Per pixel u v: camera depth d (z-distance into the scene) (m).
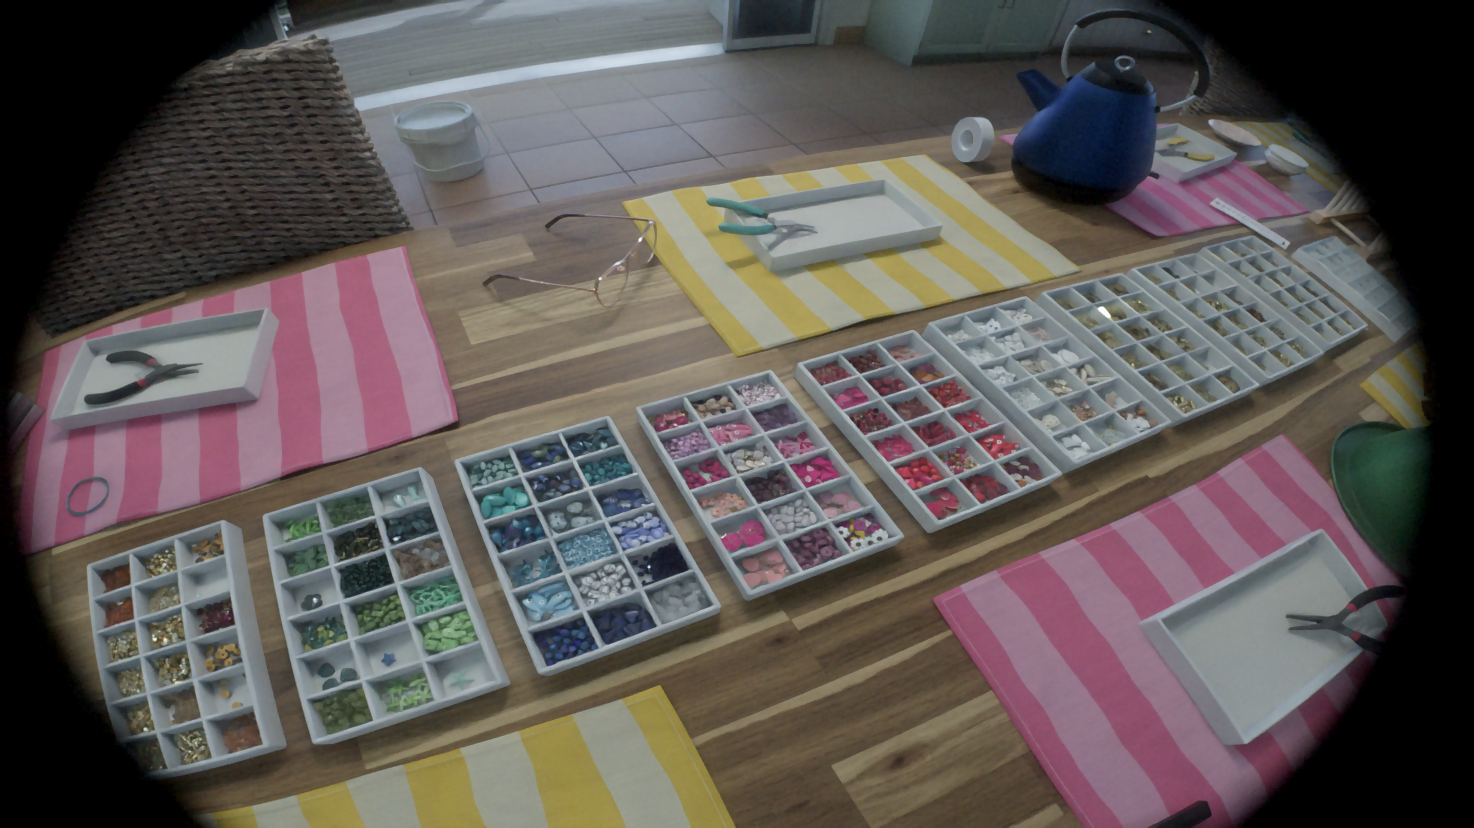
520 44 2.794
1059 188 0.722
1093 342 0.576
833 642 0.411
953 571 0.445
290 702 0.368
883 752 0.368
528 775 0.350
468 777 0.347
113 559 0.396
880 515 0.451
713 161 2.096
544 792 0.345
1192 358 0.564
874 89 2.556
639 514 0.452
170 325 0.538
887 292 0.625
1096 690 0.392
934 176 0.771
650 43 2.815
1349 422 0.552
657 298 0.609
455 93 2.421
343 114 0.549
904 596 0.432
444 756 0.353
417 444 0.494
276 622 0.400
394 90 2.448
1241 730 0.368
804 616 0.421
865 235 0.679
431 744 0.359
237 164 0.549
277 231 0.628
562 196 1.934
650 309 0.600
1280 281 0.670
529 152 2.105
